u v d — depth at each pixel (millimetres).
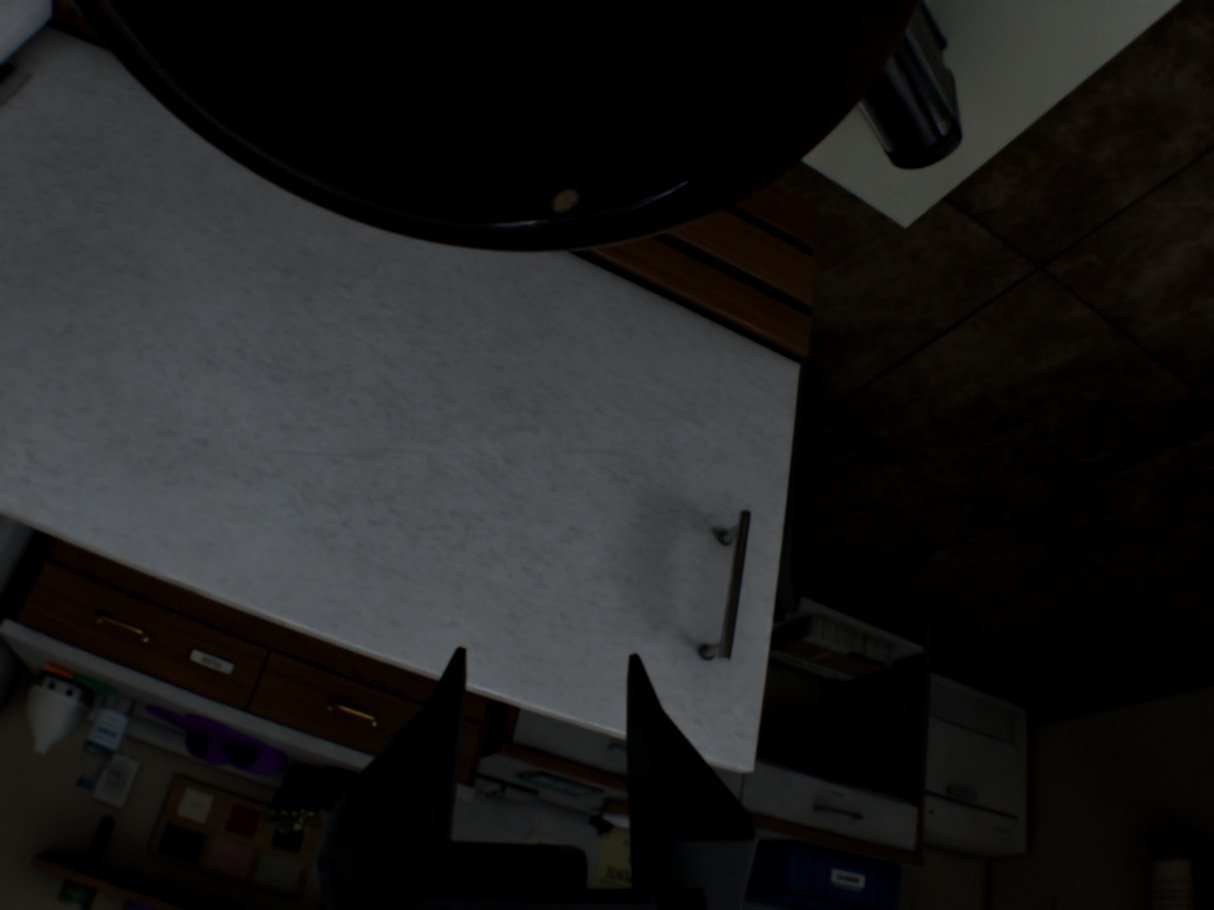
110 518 617
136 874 1708
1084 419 1661
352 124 227
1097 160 1162
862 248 1415
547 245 222
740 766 764
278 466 699
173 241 742
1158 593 2205
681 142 207
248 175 810
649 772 210
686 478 883
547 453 823
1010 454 1813
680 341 966
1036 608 2412
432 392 797
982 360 1583
